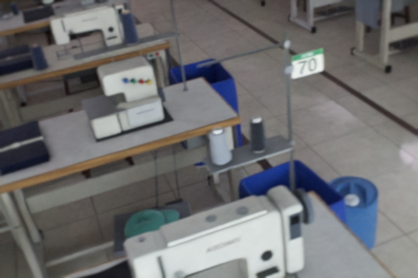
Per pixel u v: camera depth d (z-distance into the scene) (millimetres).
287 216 1409
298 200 1470
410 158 3203
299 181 2531
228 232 1373
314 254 1601
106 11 3414
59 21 3337
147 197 3210
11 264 2835
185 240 1344
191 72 3424
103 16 3423
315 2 5186
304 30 5381
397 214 2780
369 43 4860
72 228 3040
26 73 3286
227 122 2419
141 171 2916
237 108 3214
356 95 4005
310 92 4150
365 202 2421
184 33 5789
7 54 3475
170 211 2328
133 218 2272
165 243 1349
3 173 2241
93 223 3055
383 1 4145
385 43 4167
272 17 5874
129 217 2352
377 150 3325
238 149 1571
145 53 3414
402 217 2754
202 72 3448
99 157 2274
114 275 1614
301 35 5267
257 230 1407
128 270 1628
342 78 4293
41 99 4723
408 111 3695
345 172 3166
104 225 3025
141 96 2439
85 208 3194
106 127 2385
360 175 3120
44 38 6304
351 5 5880
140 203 3166
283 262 1515
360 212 2395
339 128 3619
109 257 2783
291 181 1662
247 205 1422
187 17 6285
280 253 1485
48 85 4991
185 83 2736
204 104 2586
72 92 4769
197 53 5211
